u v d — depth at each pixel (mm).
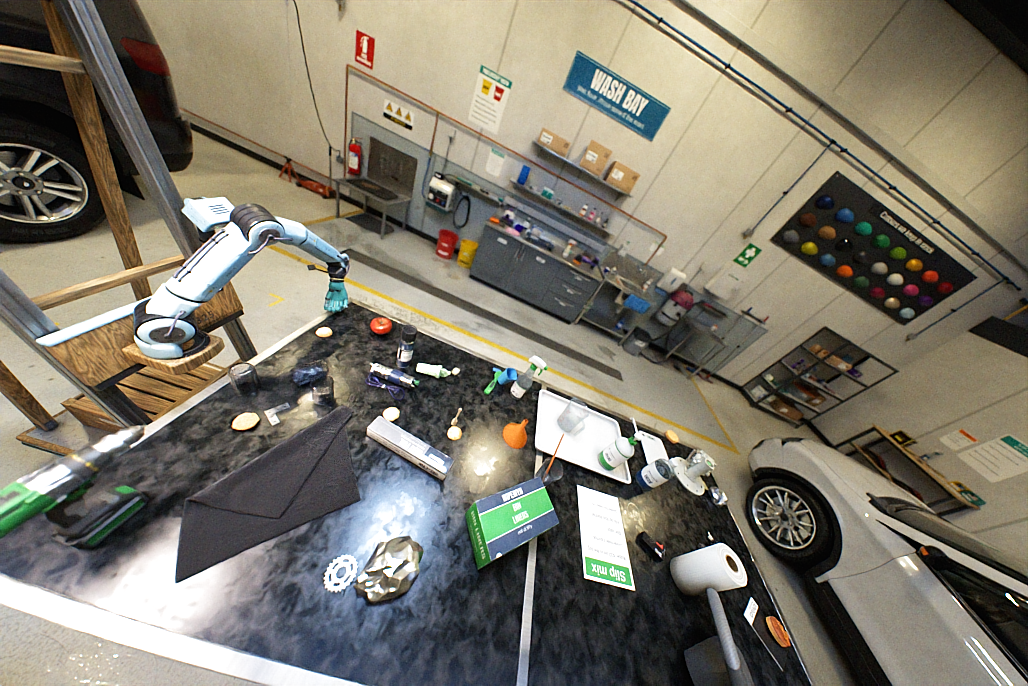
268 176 3572
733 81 2679
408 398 1039
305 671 489
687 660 719
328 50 2994
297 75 3169
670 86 2777
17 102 1449
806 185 3077
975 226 3006
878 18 2271
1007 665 1122
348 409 898
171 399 1079
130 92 656
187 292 719
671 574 936
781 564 2186
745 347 4441
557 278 3539
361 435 863
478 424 1085
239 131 3622
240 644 480
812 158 2927
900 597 1484
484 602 678
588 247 3879
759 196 3215
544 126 3139
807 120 2753
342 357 1052
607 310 4421
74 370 657
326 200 3750
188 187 2665
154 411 1024
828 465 2084
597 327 4376
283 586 558
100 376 704
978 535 3014
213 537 564
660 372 4087
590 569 843
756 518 2351
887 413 4191
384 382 1048
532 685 599
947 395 3677
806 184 3072
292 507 657
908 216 3078
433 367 1151
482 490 893
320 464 752
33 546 454
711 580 824
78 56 606
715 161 3087
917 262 3284
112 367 725
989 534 2948
